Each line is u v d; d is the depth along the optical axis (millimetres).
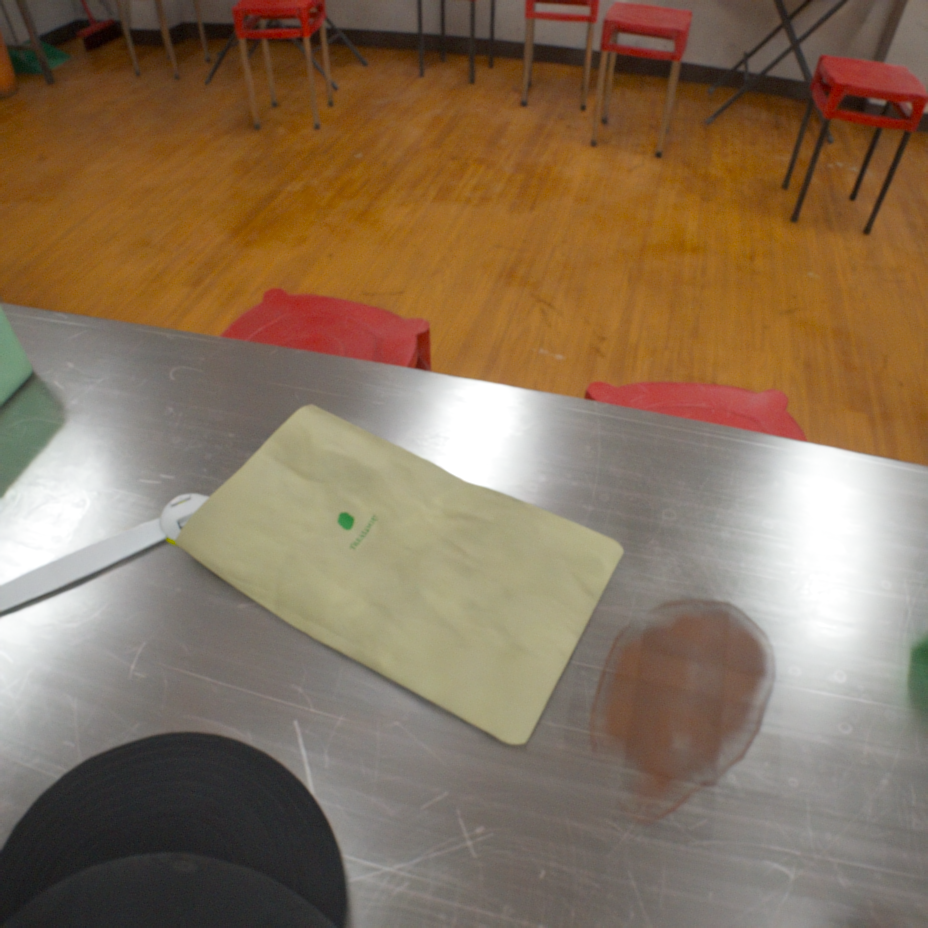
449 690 370
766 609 413
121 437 502
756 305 1904
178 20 3548
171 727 358
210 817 313
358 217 2192
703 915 301
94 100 2996
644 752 354
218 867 248
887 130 2867
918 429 1585
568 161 2493
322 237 2108
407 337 1023
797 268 2045
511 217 2198
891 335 1833
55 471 479
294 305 1079
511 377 1678
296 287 1926
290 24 3460
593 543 434
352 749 355
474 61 3273
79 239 2128
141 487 470
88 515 453
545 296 1905
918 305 1939
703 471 487
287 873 301
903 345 1805
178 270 1991
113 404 526
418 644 385
